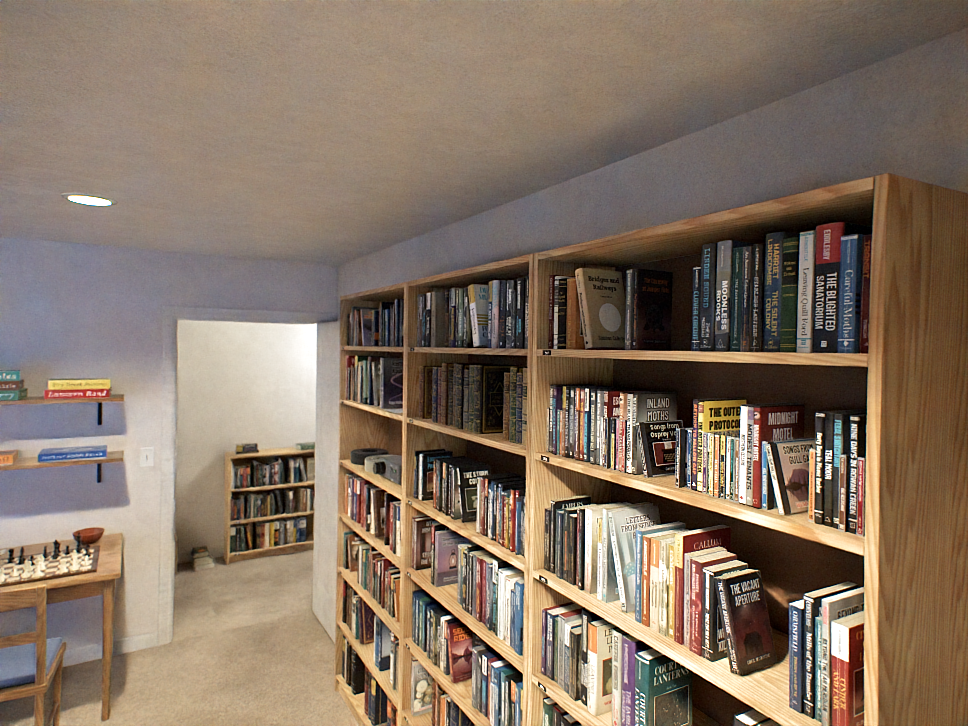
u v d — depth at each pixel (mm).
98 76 1338
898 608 962
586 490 1805
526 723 1744
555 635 1683
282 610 4331
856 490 992
